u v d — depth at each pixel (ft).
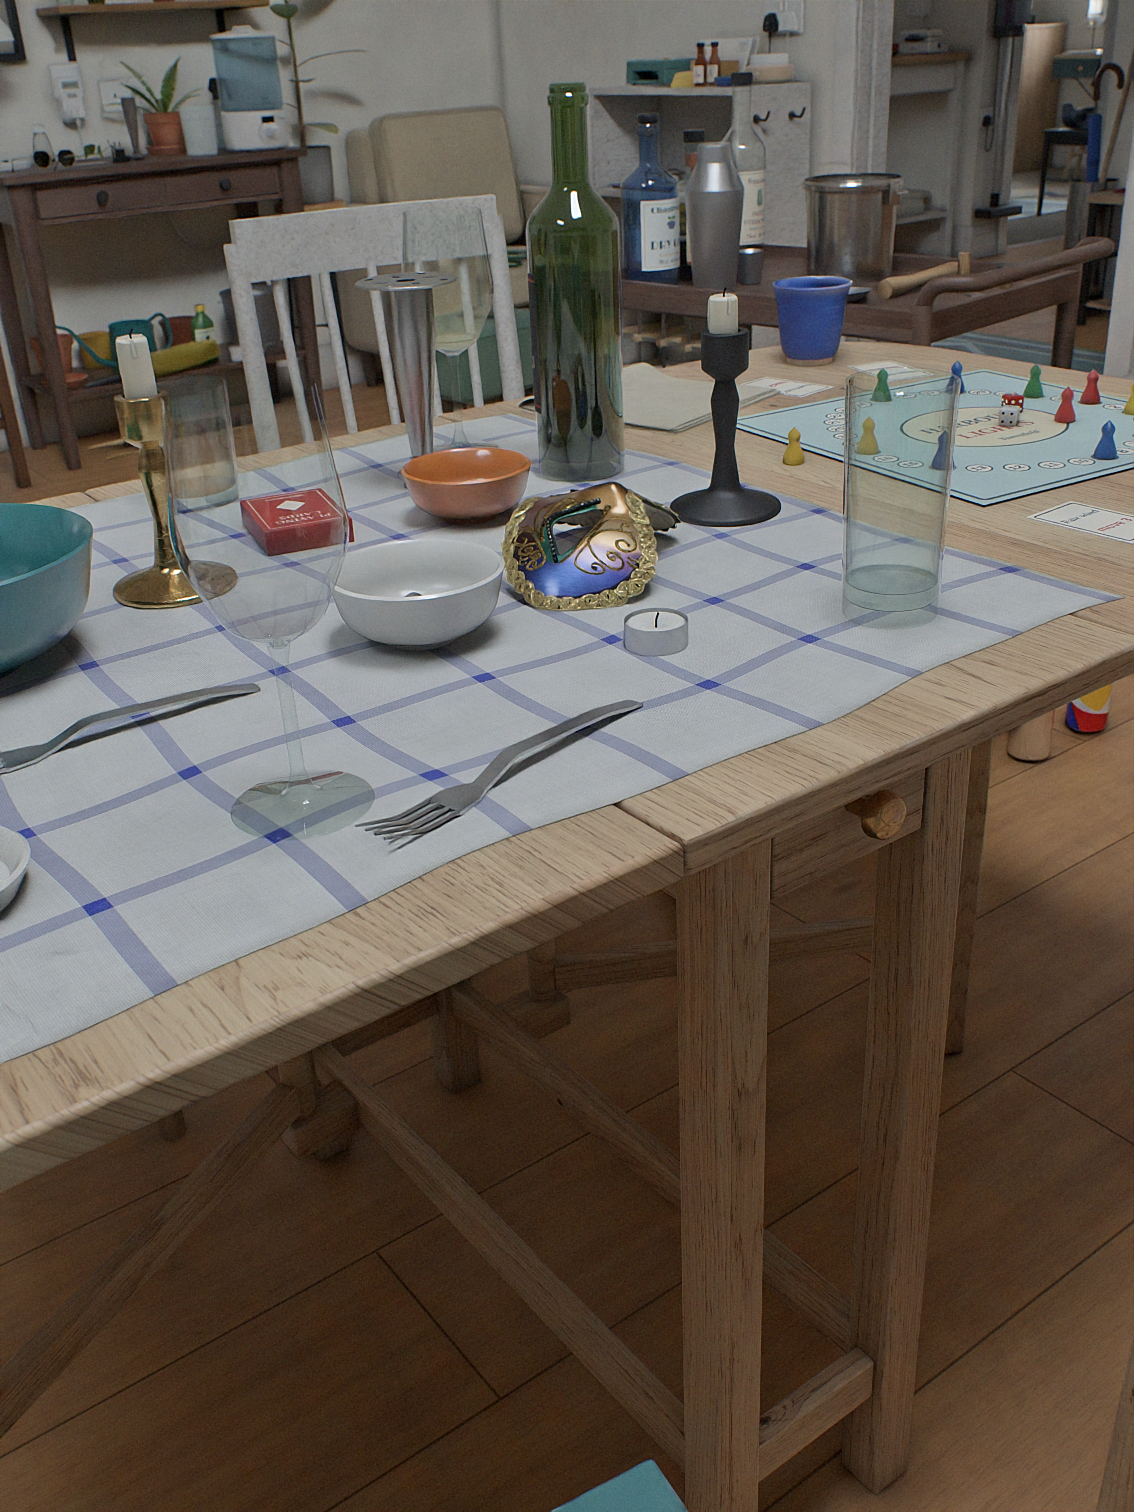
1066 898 6.347
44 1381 3.634
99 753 2.541
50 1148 1.686
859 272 7.007
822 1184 4.864
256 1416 4.146
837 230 6.933
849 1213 4.740
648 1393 3.575
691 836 2.189
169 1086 1.758
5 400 12.825
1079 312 17.516
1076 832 6.848
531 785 2.351
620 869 2.116
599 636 2.915
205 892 2.105
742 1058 2.789
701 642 2.862
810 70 12.806
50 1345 3.635
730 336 3.375
